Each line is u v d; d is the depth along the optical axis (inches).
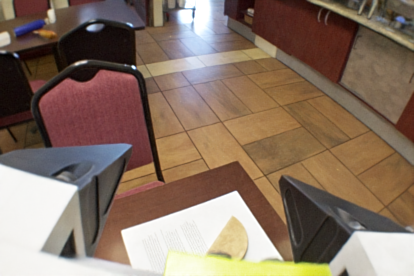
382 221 3.31
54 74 99.94
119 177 4.28
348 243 2.71
